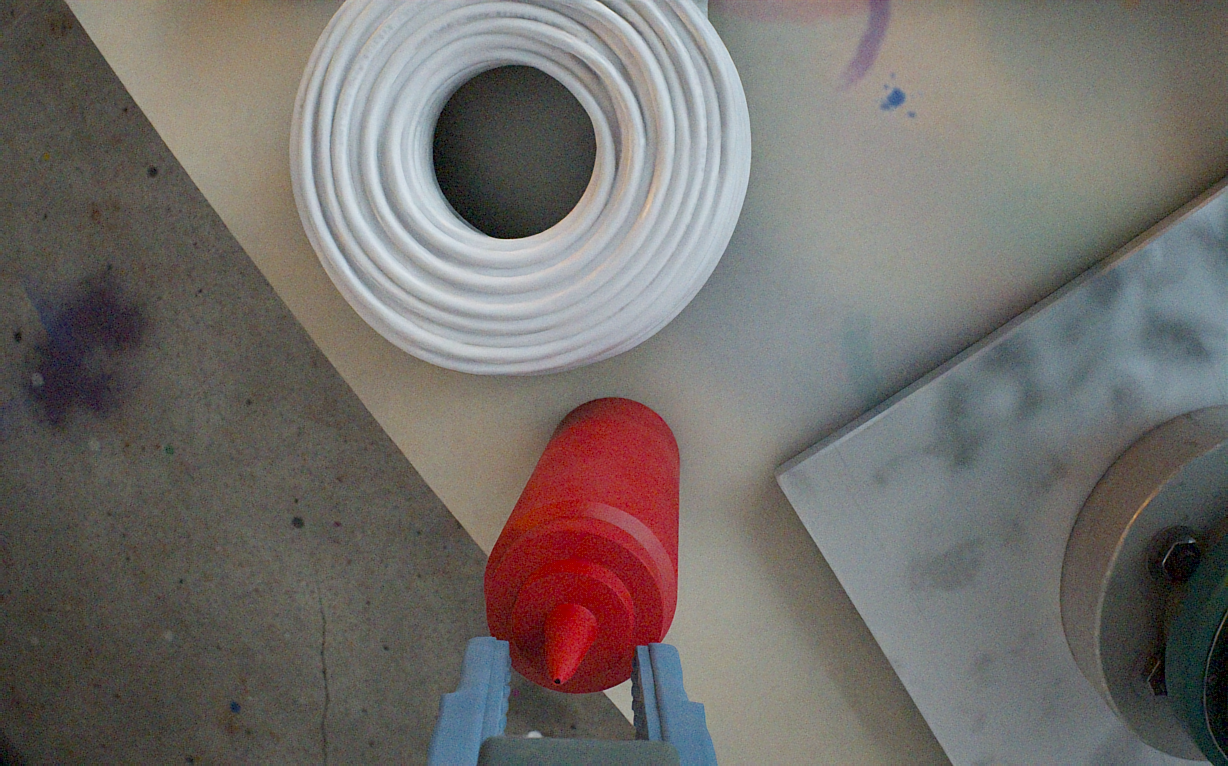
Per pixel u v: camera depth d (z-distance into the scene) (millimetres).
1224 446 373
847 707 464
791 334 439
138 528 1286
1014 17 412
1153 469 390
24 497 1291
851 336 437
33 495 1289
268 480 1264
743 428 446
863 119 423
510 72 428
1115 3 408
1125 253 411
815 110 424
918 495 429
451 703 236
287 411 1249
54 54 1195
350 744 1316
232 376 1246
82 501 1286
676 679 258
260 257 446
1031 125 419
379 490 1258
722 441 447
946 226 428
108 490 1281
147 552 1291
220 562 1286
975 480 427
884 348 437
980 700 442
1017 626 436
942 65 418
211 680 1315
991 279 430
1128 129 417
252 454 1260
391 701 1302
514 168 434
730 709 467
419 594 1276
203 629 1303
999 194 425
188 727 1329
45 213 1228
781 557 454
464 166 435
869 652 459
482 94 430
